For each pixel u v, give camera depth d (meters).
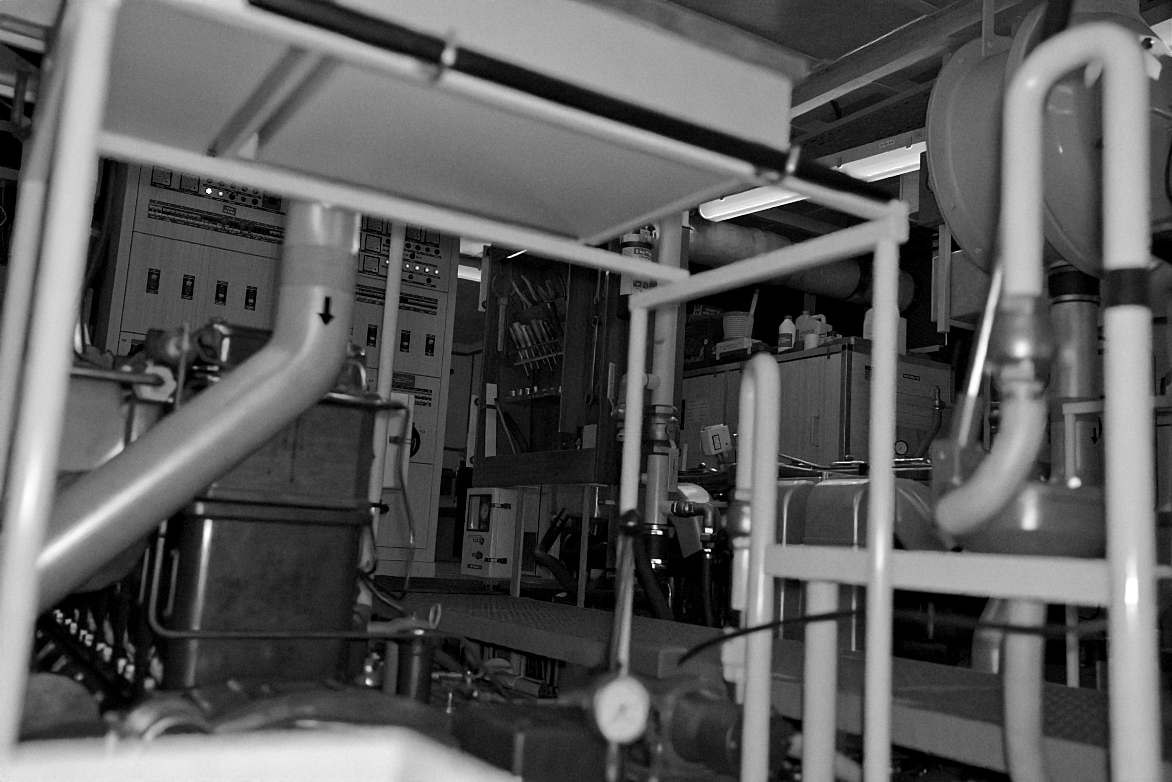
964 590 1.102
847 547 2.868
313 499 1.732
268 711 1.311
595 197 1.295
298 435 1.735
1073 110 2.441
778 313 6.869
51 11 1.925
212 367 1.710
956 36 3.434
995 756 1.390
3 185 4.667
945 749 1.455
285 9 0.813
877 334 1.211
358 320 5.048
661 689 1.592
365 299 5.075
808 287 5.526
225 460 1.437
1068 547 1.091
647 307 1.639
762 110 1.122
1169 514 1.908
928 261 5.863
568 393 4.046
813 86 3.998
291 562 1.708
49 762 0.390
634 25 1.042
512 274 4.517
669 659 1.624
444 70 0.875
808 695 1.416
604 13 1.024
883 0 3.483
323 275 1.521
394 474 3.138
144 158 1.187
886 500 1.179
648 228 3.612
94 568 1.352
